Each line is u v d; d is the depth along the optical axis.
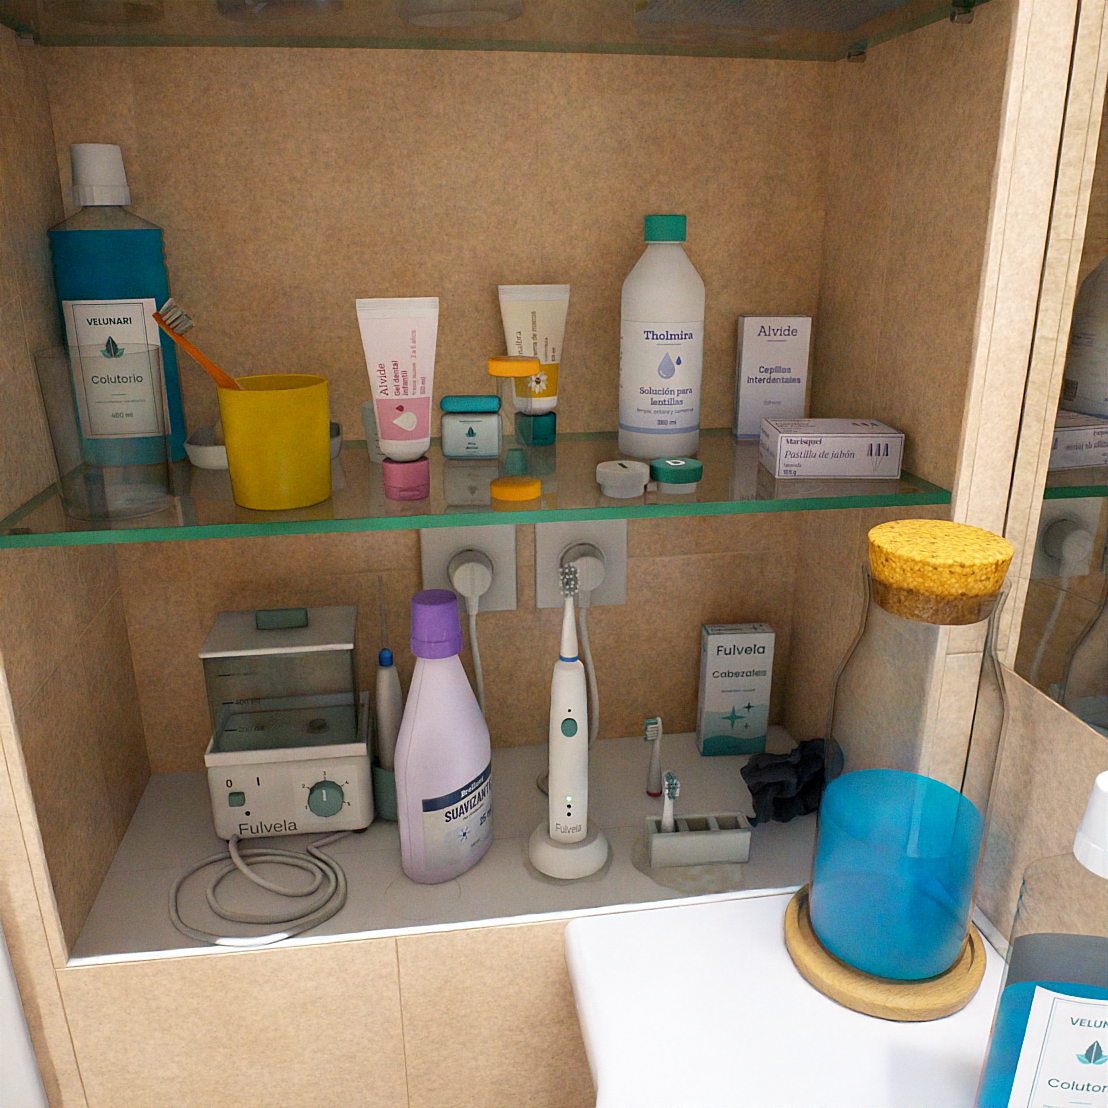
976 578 0.506
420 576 0.824
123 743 0.769
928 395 0.636
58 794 0.625
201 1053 0.657
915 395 0.653
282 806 0.733
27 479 0.602
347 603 0.821
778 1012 0.583
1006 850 0.634
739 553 0.864
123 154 0.684
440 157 0.719
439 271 0.745
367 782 0.742
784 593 0.884
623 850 0.739
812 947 0.618
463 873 0.713
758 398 0.760
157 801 0.803
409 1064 0.688
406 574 0.821
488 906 0.677
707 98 0.734
